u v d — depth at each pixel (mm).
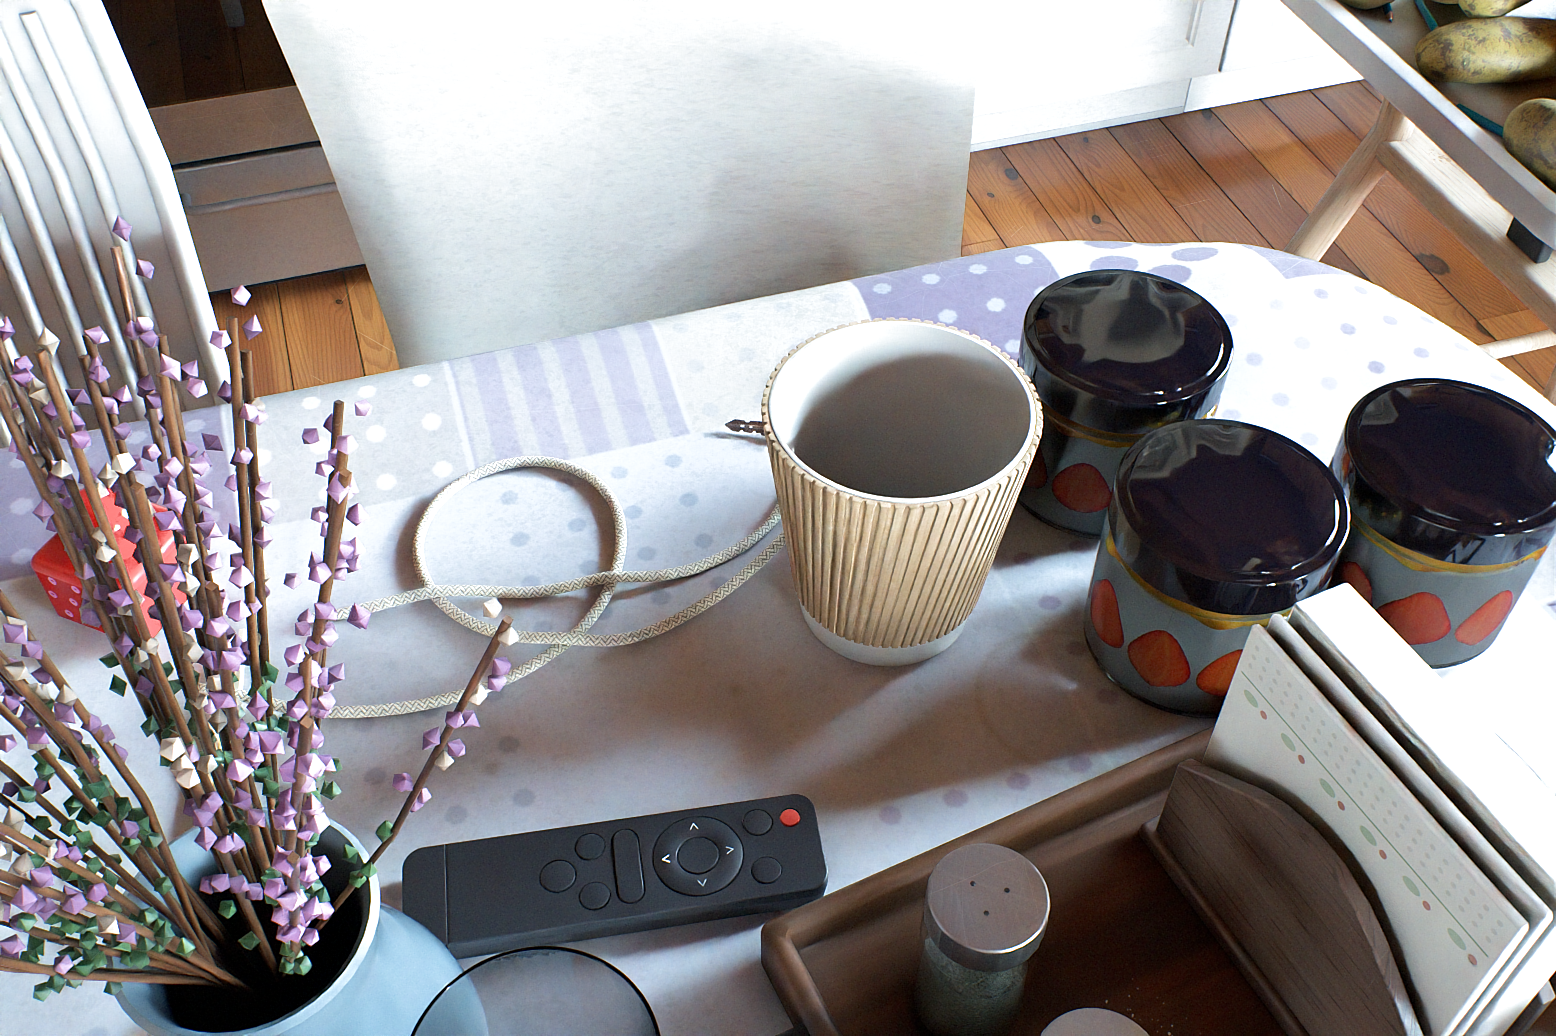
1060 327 633
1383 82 916
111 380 936
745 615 640
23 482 676
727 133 1026
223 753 367
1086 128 2230
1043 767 590
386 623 635
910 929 535
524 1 953
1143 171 2168
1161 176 2159
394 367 1873
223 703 283
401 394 713
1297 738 471
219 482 683
